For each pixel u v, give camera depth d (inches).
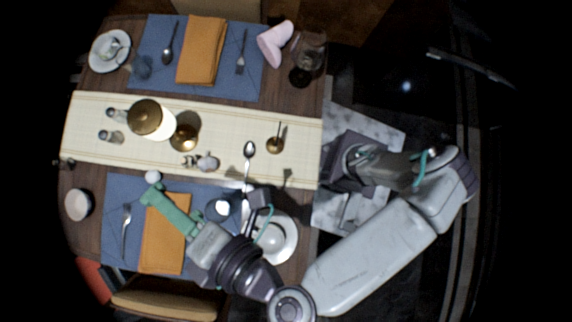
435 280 58.81
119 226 23.40
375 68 47.86
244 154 25.79
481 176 64.71
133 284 26.20
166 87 25.84
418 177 9.14
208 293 27.74
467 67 33.04
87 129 23.99
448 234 60.85
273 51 25.90
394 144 37.61
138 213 23.90
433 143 63.21
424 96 49.23
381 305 55.95
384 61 43.79
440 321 57.74
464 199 8.53
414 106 55.86
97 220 23.13
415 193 8.89
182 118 25.79
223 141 26.15
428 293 58.11
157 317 21.50
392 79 44.05
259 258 9.04
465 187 8.73
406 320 56.40
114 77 25.14
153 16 26.44
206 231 9.04
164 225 23.73
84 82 24.46
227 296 28.55
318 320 19.96
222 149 26.04
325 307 7.32
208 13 30.69
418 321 56.83
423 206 7.82
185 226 9.10
